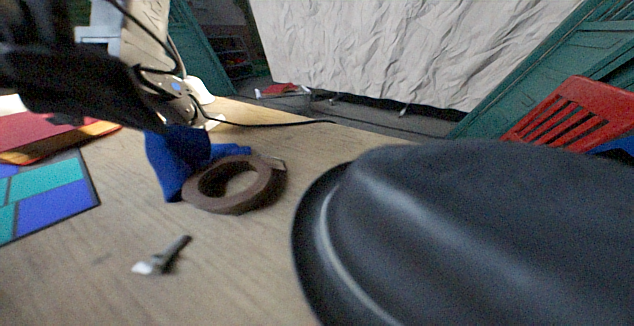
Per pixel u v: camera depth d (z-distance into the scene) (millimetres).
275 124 309
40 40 107
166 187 165
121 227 156
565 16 773
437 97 1321
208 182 183
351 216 88
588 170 76
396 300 72
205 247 142
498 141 89
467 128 1244
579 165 77
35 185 193
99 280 123
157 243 144
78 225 157
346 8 1119
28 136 230
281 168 222
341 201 96
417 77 1248
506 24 864
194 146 177
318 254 137
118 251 139
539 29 841
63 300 114
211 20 2428
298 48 1507
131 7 190
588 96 431
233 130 303
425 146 91
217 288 120
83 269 129
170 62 232
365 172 81
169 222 160
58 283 121
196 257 136
